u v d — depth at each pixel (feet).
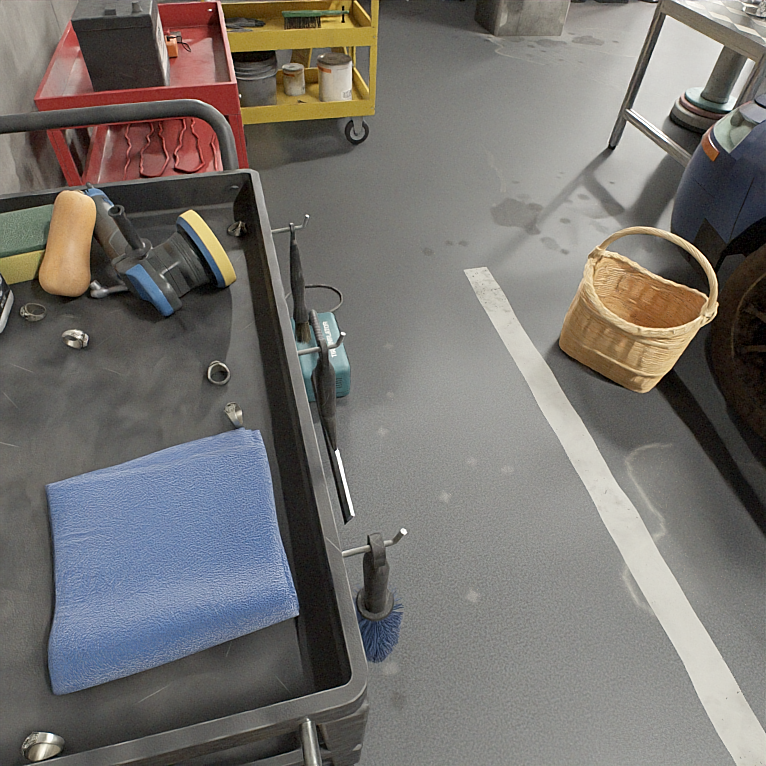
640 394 5.534
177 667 1.333
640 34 14.002
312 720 1.210
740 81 12.084
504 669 3.770
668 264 7.069
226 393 1.919
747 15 7.029
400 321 6.079
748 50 6.373
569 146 9.206
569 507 4.642
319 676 1.338
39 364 1.965
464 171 8.415
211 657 1.354
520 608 4.058
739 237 5.089
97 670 1.257
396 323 6.054
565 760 3.414
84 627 1.304
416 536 4.406
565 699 3.655
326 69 8.109
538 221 7.576
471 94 10.495
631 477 4.869
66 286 2.090
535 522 4.535
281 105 7.904
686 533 4.522
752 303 5.092
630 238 7.424
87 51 3.904
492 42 12.731
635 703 3.650
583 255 7.093
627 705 3.640
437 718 3.551
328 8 8.308
